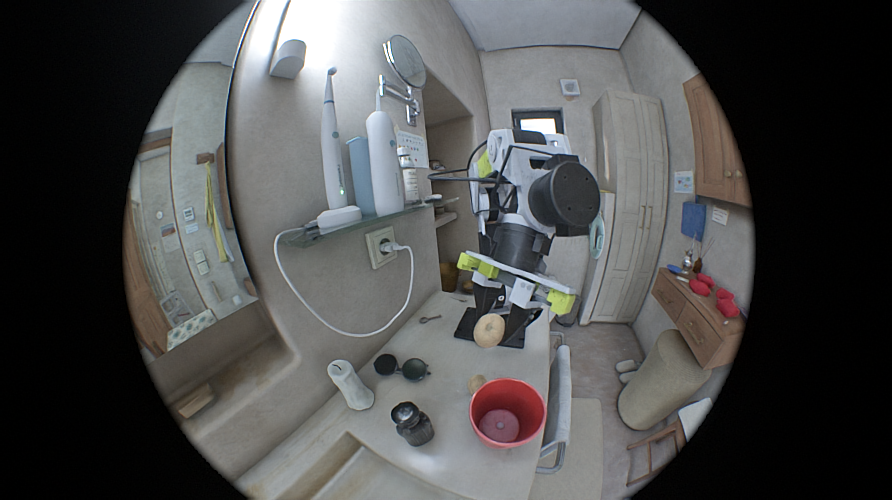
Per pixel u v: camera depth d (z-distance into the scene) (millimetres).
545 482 320
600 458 307
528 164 163
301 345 234
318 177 257
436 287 681
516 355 356
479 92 1183
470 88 965
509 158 163
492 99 1390
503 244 205
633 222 893
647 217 815
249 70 94
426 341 437
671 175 593
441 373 340
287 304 220
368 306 382
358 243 352
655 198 740
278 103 159
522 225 190
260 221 180
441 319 518
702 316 209
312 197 253
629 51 441
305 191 240
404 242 492
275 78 136
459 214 1360
